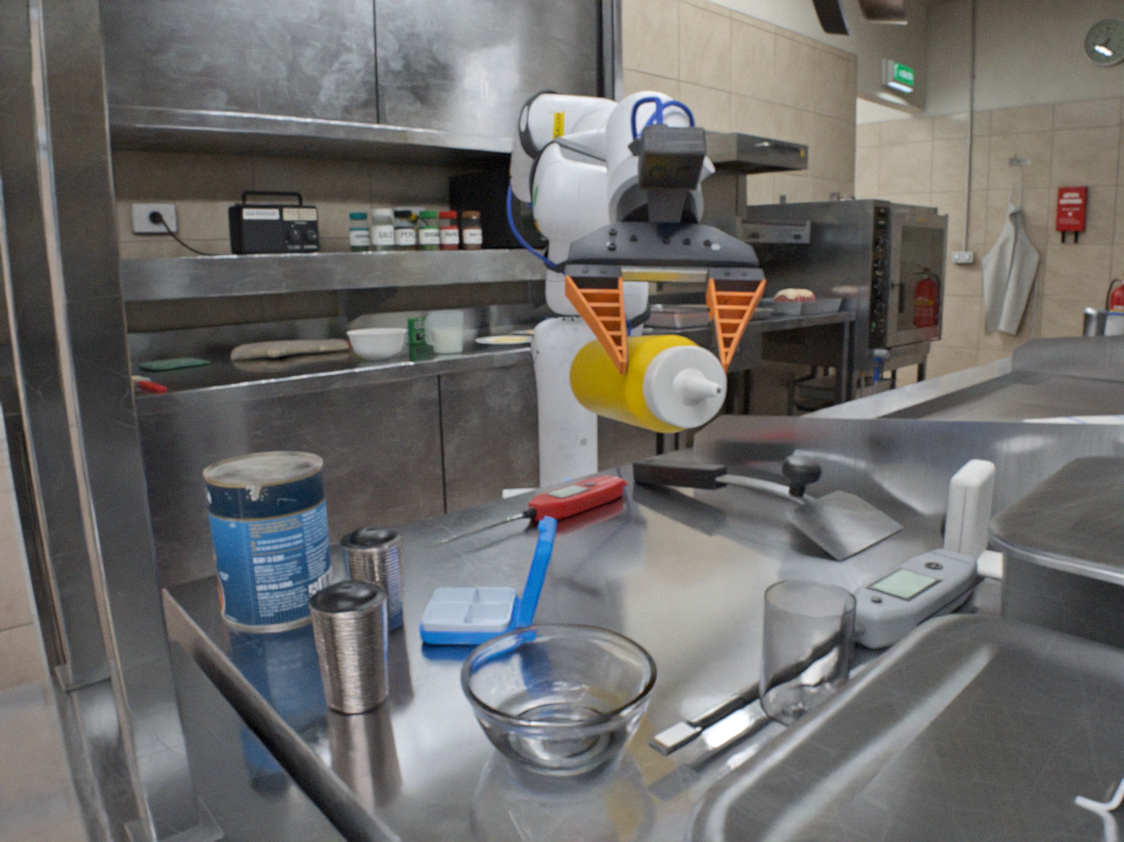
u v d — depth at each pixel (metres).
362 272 2.207
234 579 0.550
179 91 1.790
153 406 1.594
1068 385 1.542
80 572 0.503
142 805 0.354
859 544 0.689
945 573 0.562
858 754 0.298
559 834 0.349
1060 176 4.804
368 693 0.449
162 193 2.168
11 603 1.365
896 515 0.769
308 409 1.861
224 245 2.312
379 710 0.452
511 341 2.345
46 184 0.299
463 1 2.309
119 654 0.333
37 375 0.472
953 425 0.714
